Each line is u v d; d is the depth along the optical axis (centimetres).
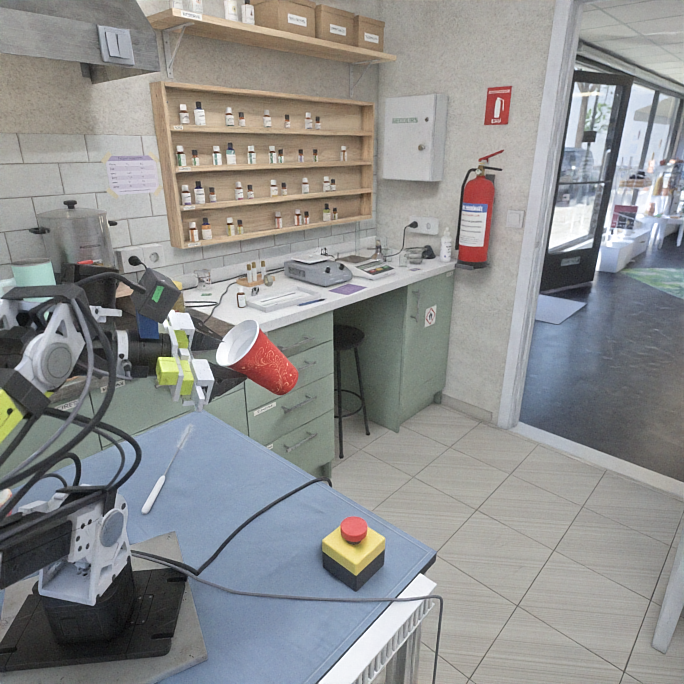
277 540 78.3
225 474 94.1
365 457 244.5
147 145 180.8
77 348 51.4
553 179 221.2
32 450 123.7
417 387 264.5
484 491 220.4
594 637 154.8
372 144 258.9
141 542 76.5
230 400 168.3
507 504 212.4
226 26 169.5
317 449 212.2
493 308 254.1
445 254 252.9
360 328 261.8
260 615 65.8
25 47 110.6
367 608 66.8
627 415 282.6
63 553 52.0
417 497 216.6
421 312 247.6
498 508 210.0
